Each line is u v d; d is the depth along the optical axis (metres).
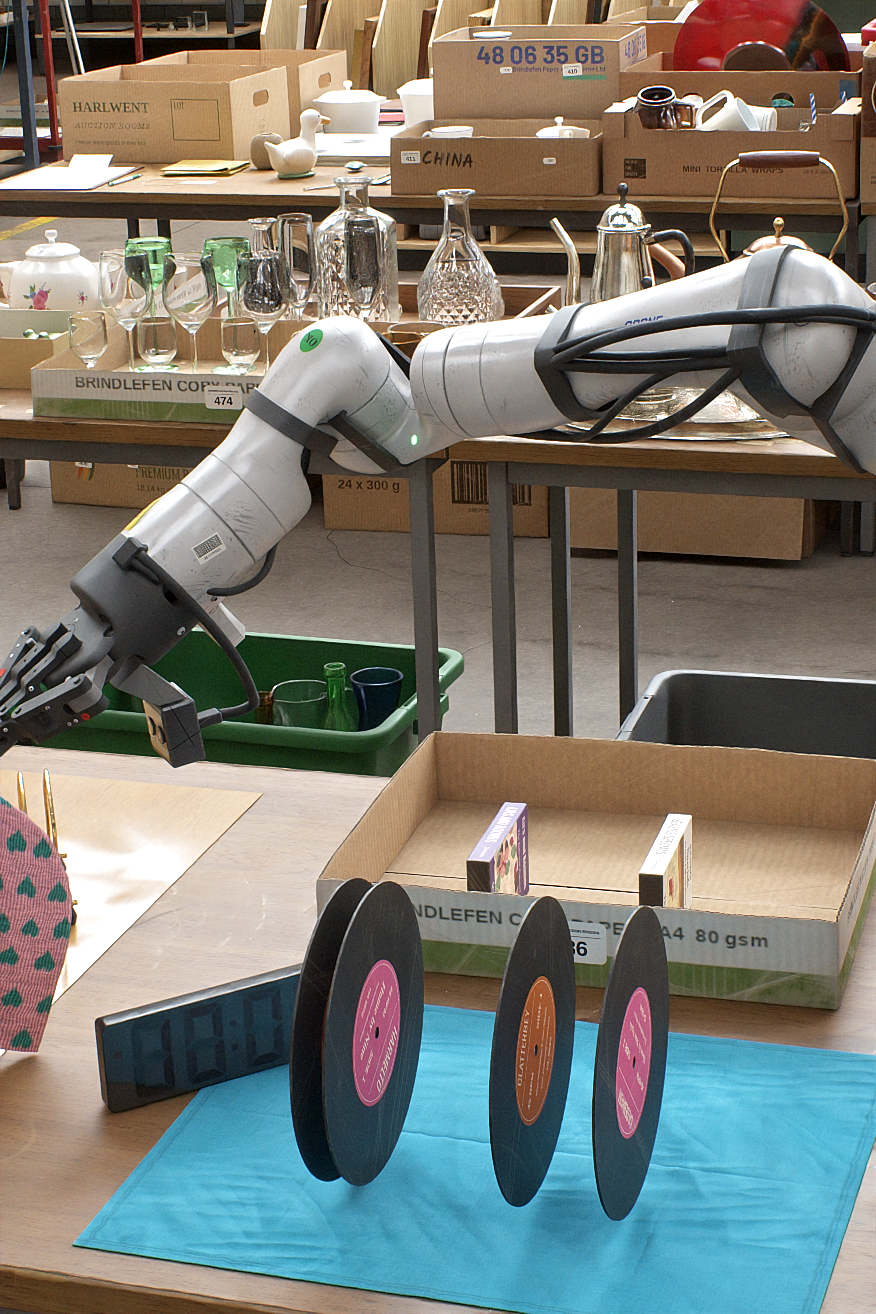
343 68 6.301
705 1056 1.659
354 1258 1.447
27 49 9.668
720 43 5.443
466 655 4.670
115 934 1.865
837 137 4.951
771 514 5.091
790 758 1.986
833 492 3.131
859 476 3.073
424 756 2.035
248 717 4.085
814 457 3.083
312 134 5.481
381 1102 1.518
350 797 2.102
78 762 2.198
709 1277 1.417
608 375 1.512
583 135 5.127
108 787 2.138
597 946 1.744
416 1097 1.620
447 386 1.582
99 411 3.379
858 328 1.446
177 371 3.616
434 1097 1.620
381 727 3.640
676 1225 1.469
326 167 5.622
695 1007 1.727
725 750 1.999
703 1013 1.719
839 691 3.756
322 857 1.988
